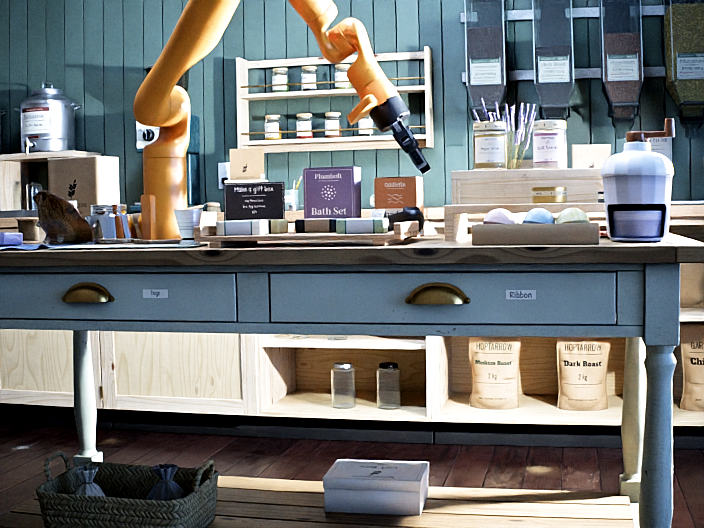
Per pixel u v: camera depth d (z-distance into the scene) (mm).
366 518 2016
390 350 3989
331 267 1619
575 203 1744
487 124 1914
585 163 3300
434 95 3861
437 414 3519
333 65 3947
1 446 3553
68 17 4207
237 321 1683
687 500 2748
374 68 1930
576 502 2080
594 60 3706
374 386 4017
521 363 3869
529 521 1965
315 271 1627
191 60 1862
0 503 2832
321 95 3913
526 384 3871
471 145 3843
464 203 1910
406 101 3889
